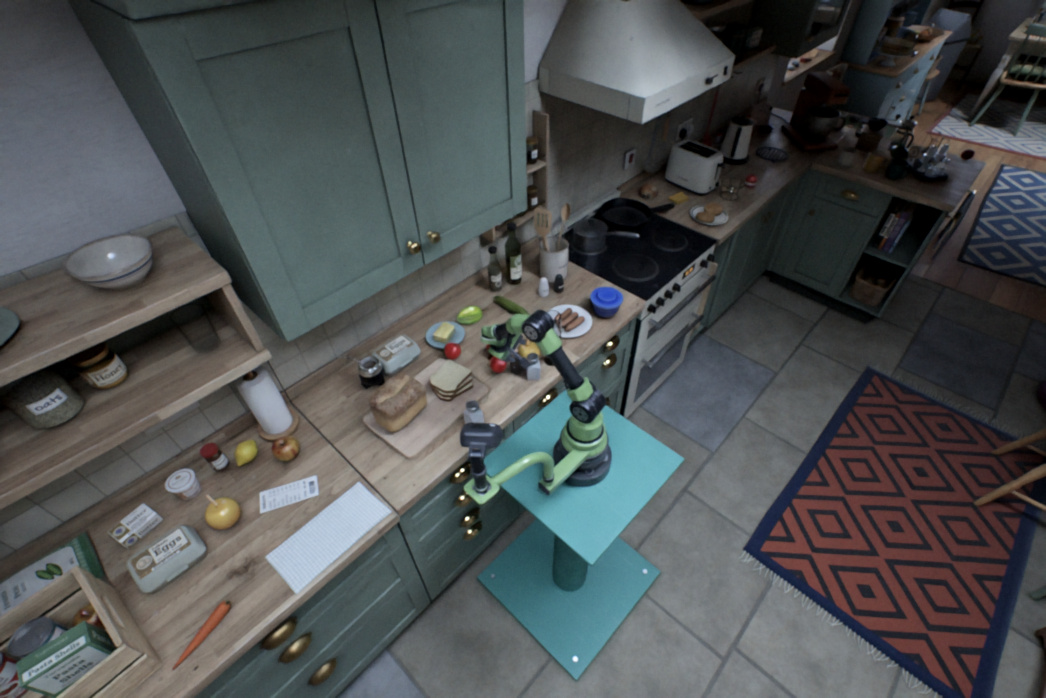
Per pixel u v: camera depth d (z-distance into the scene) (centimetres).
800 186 312.7
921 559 228.7
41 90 97.9
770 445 271.2
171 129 94.1
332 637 161.8
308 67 100.2
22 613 115.9
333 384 179.7
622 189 270.8
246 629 125.0
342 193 118.8
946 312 345.4
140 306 102.7
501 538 235.8
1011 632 209.5
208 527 143.1
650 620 211.4
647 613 213.3
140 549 138.8
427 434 162.9
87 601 126.5
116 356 118.5
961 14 548.9
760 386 299.6
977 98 609.7
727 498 249.8
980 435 275.3
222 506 139.1
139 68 87.0
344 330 178.4
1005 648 205.5
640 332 225.4
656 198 269.2
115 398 117.2
